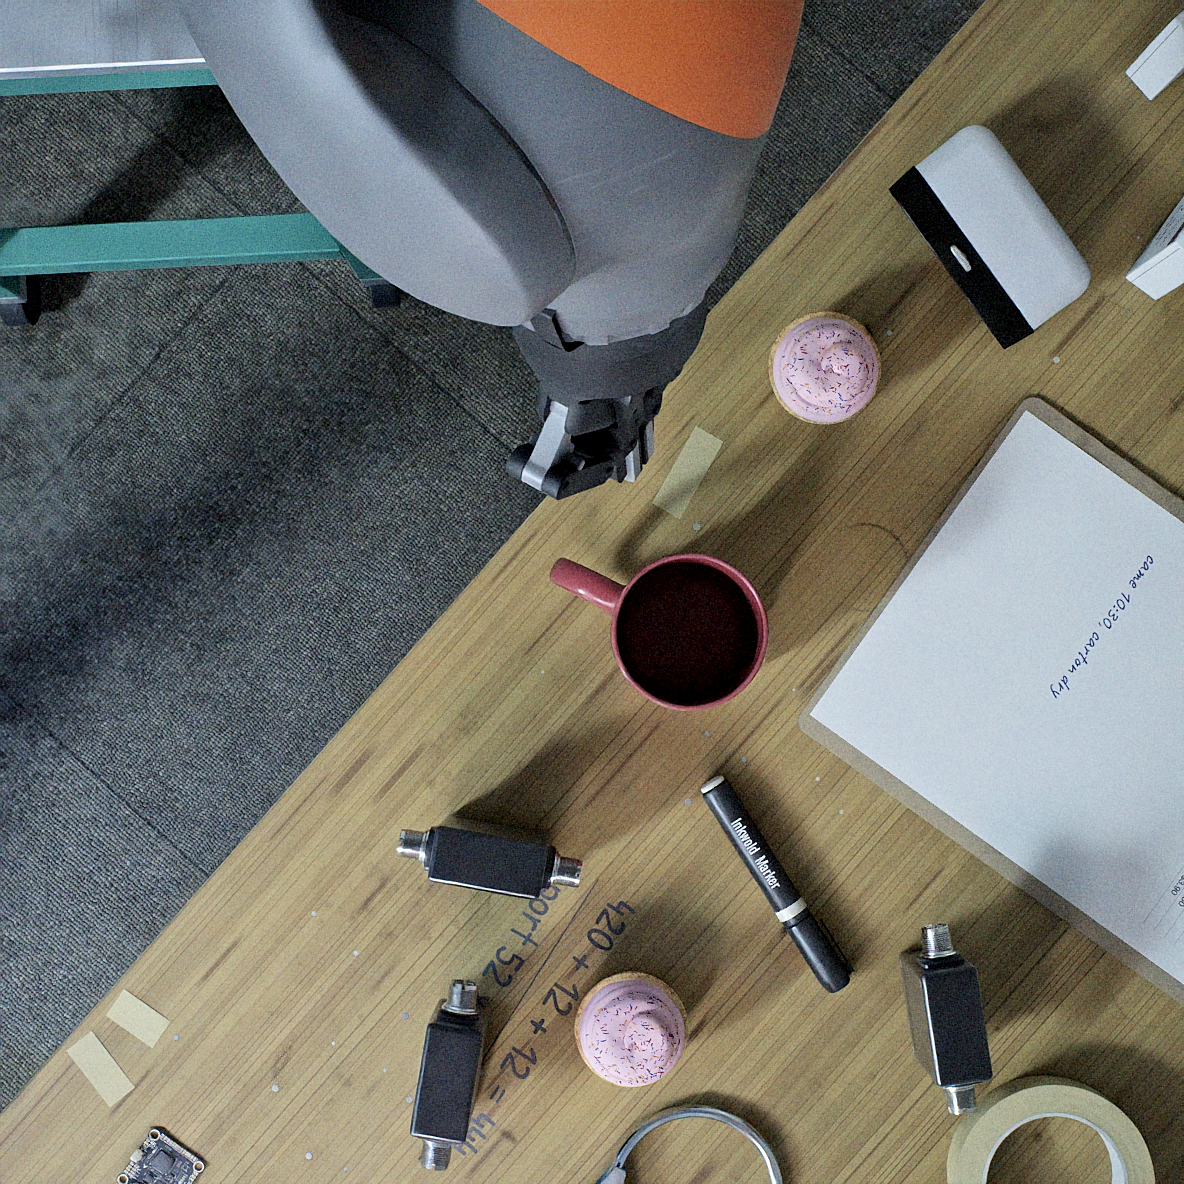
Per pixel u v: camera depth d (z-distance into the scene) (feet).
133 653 5.931
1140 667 3.445
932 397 3.469
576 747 3.459
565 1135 3.444
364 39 1.612
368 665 5.926
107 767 5.924
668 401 3.472
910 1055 3.443
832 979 3.391
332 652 5.928
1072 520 3.452
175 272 5.956
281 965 3.454
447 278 1.722
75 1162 3.448
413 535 5.934
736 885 3.452
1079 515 3.452
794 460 3.468
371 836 3.458
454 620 3.465
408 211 1.655
